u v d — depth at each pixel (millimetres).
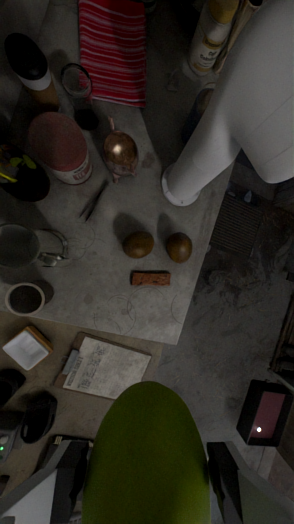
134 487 60
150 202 427
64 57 364
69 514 63
